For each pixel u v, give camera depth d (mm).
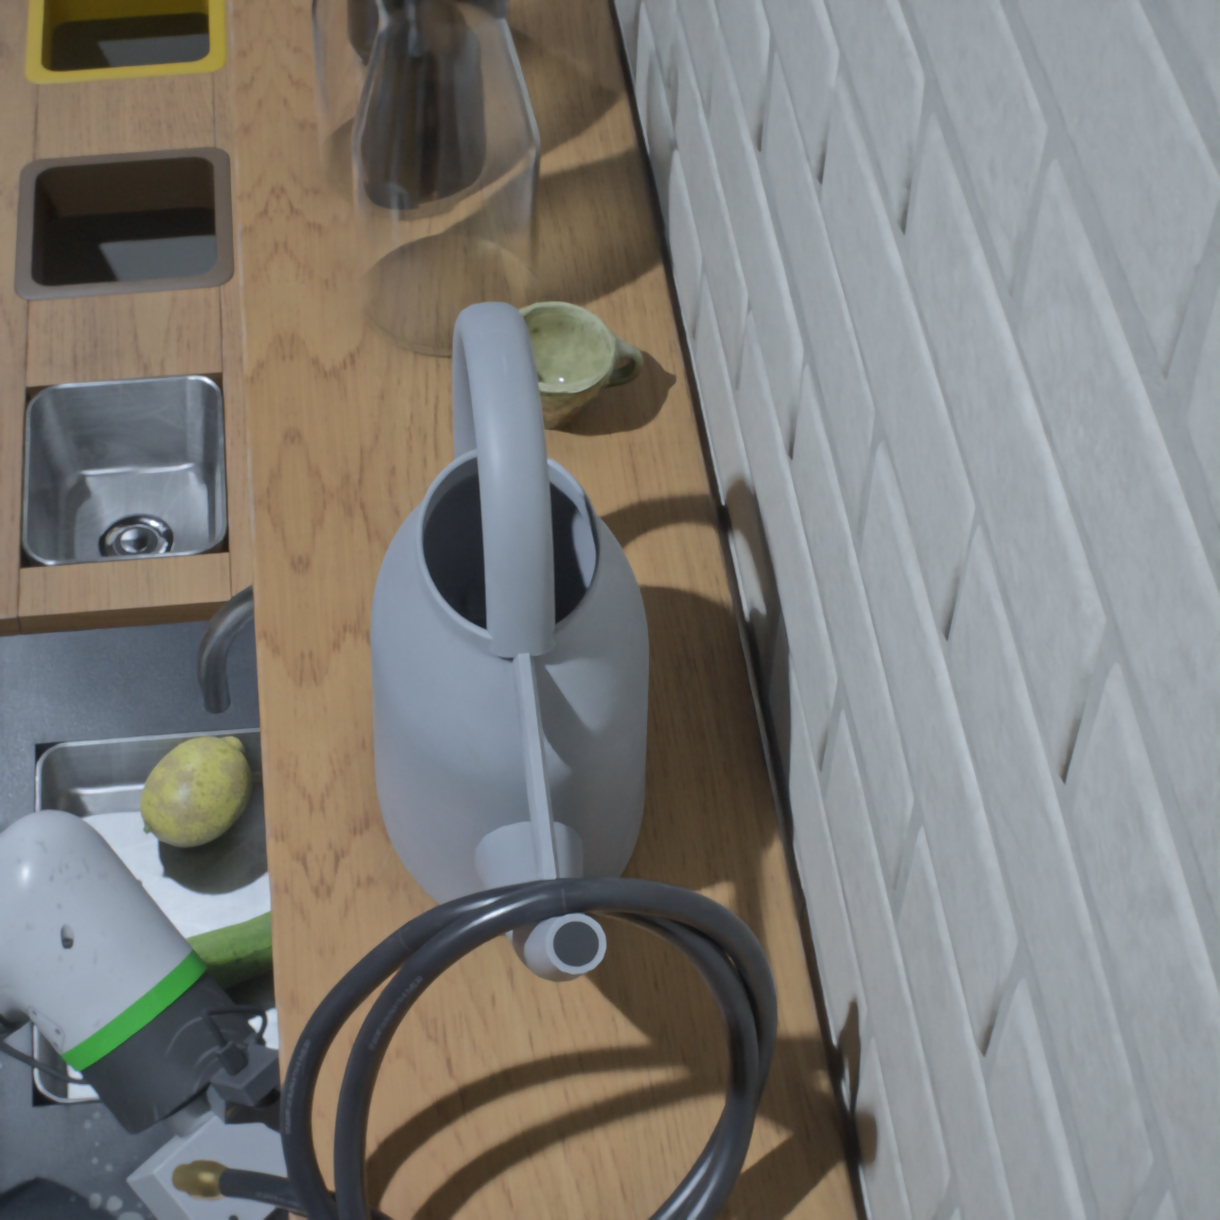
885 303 881
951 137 781
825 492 1020
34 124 2456
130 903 1542
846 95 924
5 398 2216
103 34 2754
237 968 1874
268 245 1401
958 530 807
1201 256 566
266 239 1404
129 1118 1539
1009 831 770
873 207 888
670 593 1247
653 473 1298
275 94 1486
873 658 955
